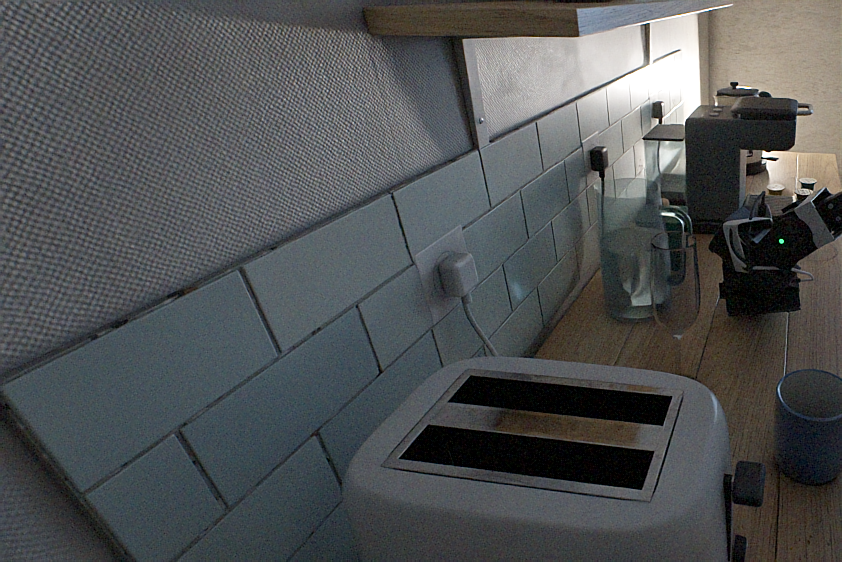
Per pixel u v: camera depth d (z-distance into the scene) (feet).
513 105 2.310
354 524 1.142
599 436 1.225
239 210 1.192
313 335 1.377
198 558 1.135
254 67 1.202
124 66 0.970
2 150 0.828
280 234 1.293
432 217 1.799
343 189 1.465
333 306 1.429
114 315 0.983
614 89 3.480
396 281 1.654
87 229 0.936
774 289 2.446
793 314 2.851
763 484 1.225
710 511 1.123
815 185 4.719
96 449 0.950
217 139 1.136
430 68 1.774
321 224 1.382
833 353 2.547
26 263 0.863
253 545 1.254
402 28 1.485
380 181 1.595
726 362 2.485
